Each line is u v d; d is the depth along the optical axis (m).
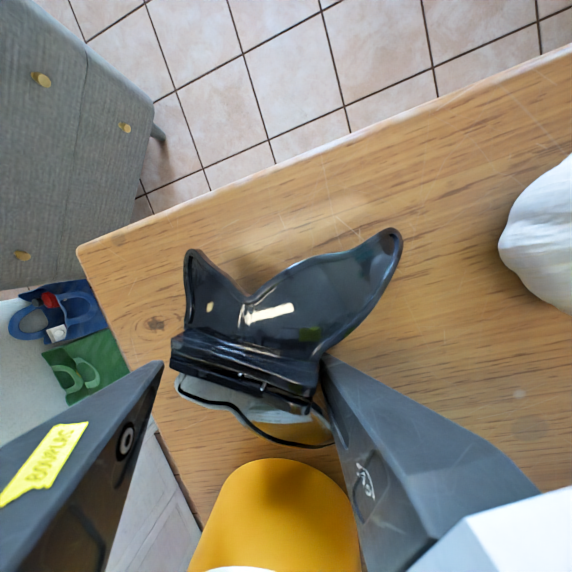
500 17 0.722
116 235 0.105
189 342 0.065
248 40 0.844
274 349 0.066
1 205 0.574
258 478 0.109
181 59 0.893
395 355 0.096
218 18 0.843
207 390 0.076
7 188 0.570
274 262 0.096
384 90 0.812
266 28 0.827
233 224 0.095
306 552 0.083
